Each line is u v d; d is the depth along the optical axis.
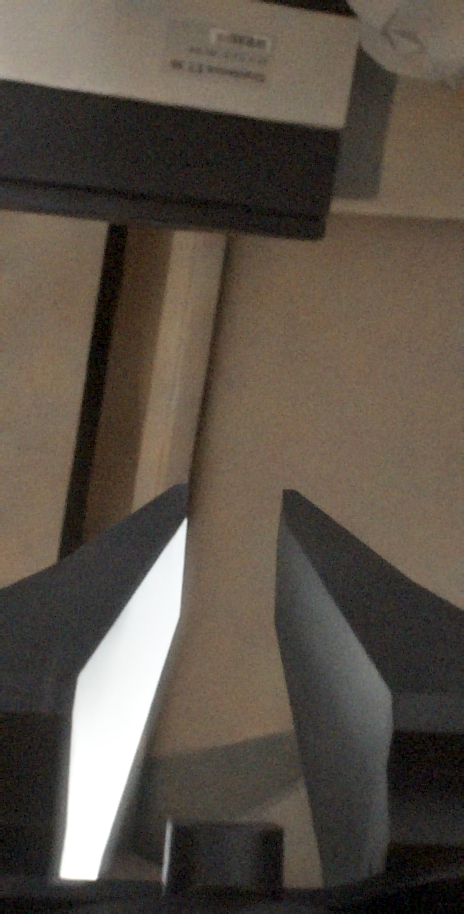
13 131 0.899
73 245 1.322
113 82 0.917
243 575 1.235
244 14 0.942
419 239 1.115
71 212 0.922
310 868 1.056
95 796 0.244
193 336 1.271
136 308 1.370
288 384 1.211
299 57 0.959
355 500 1.146
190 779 1.268
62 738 0.214
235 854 0.198
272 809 1.041
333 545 0.265
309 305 1.199
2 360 1.315
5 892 0.210
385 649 0.230
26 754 0.216
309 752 0.262
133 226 1.381
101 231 1.328
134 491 1.307
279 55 0.954
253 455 1.236
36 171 0.907
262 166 0.959
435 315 1.098
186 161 0.940
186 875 0.197
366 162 1.114
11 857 0.218
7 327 1.313
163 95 0.930
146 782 1.311
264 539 1.219
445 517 1.078
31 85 0.914
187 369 1.273
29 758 0.216
